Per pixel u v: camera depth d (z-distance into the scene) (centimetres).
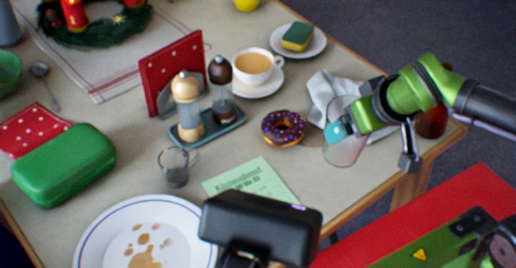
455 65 261.6
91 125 124.2
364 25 283.9
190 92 118.1
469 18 286.1
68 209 116.6
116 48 152.5
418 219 118.9
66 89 141.7
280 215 44.9
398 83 75.3
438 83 70.2
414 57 266.0
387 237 115.9
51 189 113.1
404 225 117.9
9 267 125.6
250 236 44.9
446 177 216.6
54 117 134.7
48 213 116.0
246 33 156.7
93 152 118.4
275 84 140.4
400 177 121.5
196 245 109.0
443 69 69.9
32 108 136.9
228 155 126.0
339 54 149.9
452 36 276.4
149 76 126.0
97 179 121.9
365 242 115.2
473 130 233.3
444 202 121.8
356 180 120.6
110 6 165.9
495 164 220.7
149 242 110.2
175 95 119.6
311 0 299.7
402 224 118.1
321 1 298.9
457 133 129.7
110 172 123.1
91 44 149.1
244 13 163.2
